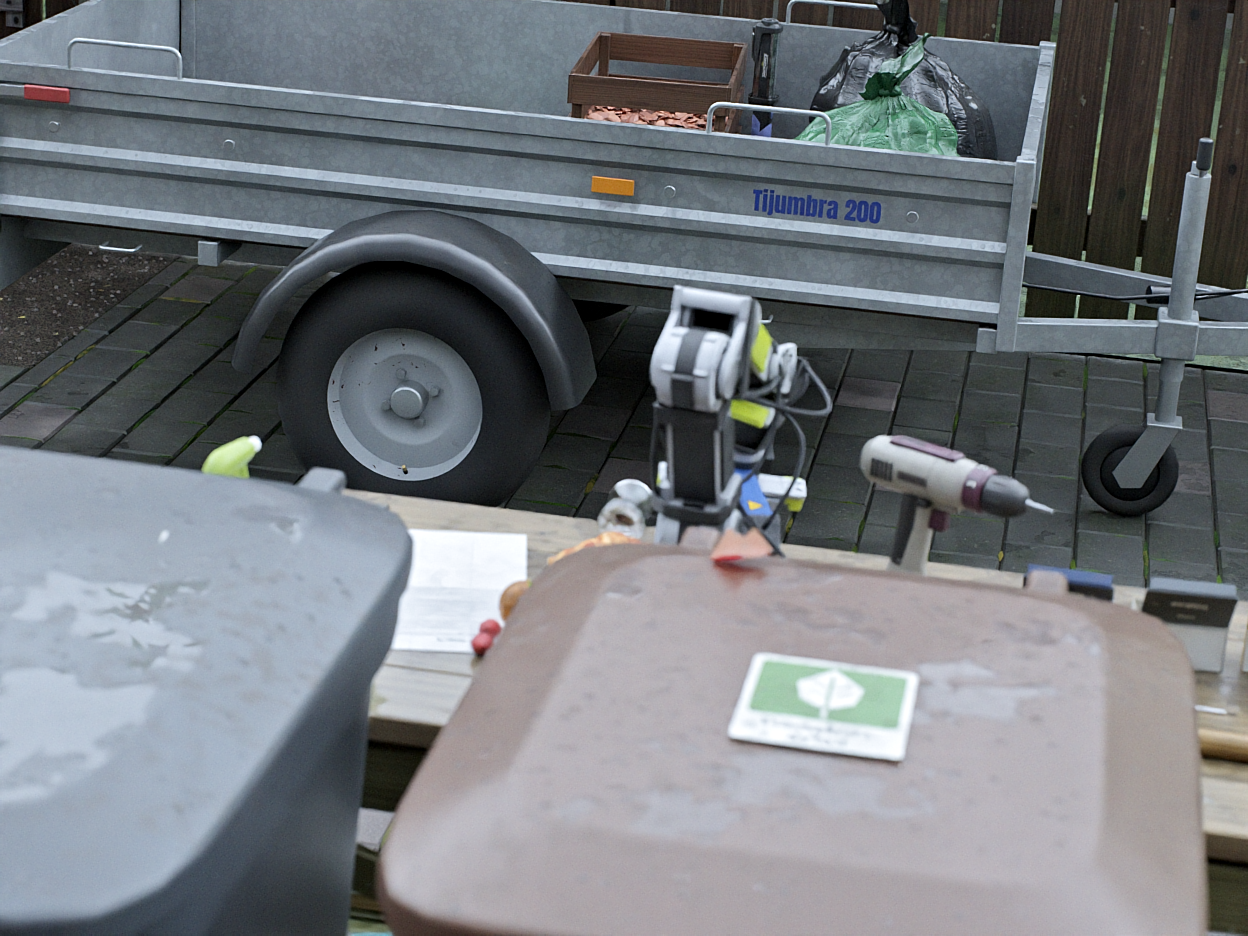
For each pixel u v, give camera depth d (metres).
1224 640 2.800
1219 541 5.300
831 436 5.757
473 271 4.799
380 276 4.892
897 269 4.894
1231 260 6.302
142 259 6.737
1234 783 2.565
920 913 1.718
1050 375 6.270
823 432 5.799
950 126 5.130
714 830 1.785
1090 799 1.864
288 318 6.328
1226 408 6.115
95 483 2.294
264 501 2.281
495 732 1.933
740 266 4.948
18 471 2.310
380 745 2.619
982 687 2.024
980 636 2.118
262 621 2.058
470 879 1.746
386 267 4.901
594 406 5.851
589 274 4.993
